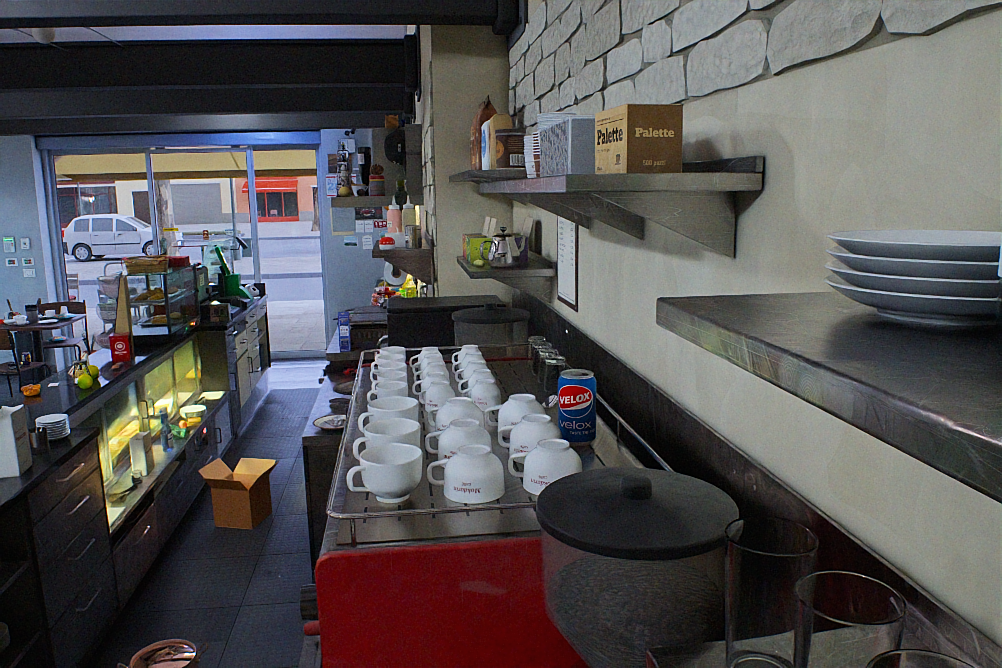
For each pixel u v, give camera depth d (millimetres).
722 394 1059
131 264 4627
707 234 985
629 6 1367
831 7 735
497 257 2198
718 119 1033
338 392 3847
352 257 8245
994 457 244
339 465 1069
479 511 1007
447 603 915
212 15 2435
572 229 1921
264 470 4419
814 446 820
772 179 890
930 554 635
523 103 2552
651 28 1256
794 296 570
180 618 3311
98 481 3052
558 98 2014
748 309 513
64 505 2731
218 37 7584
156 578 3665
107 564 3097
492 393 1467
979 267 407
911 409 286
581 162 1116
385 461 1090
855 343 396
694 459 1145
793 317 479
